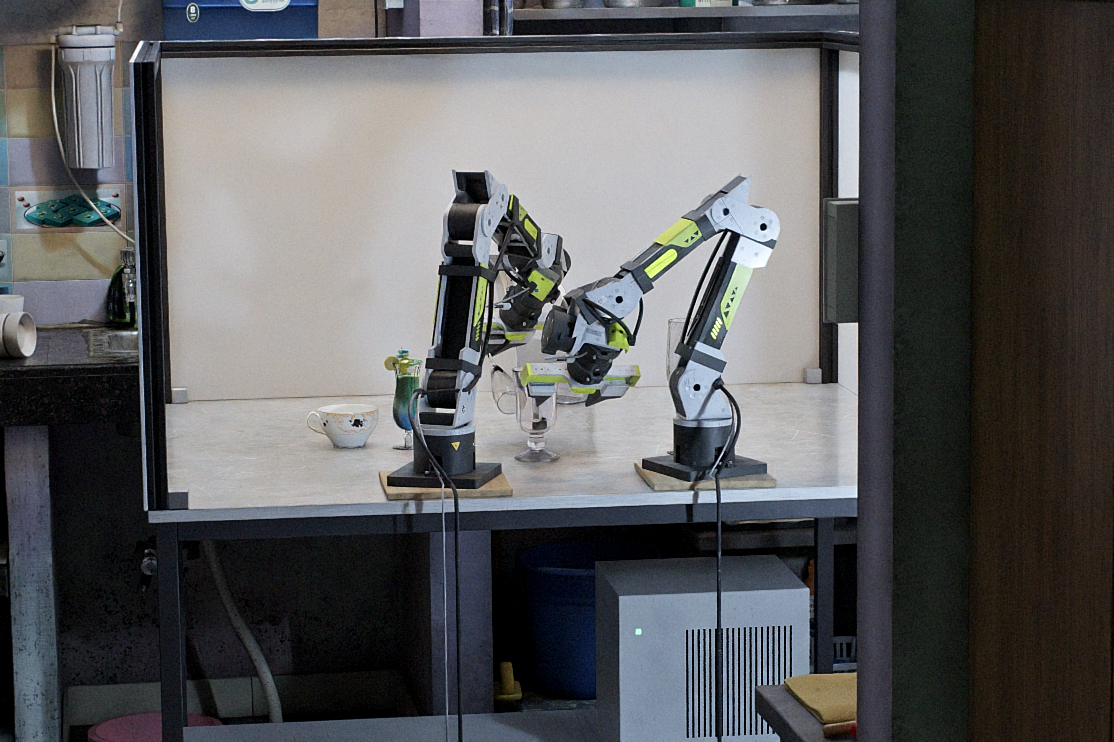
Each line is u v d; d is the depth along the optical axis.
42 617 5.533
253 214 5.183
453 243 4.375
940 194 2.501
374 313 5.236
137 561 6.116
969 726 2.568
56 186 5.974
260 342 5.217
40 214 5.975
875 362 2.575
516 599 6.267
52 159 5.963
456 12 5.420
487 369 5.278
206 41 5.099
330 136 5.180
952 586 2.554
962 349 2.525
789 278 5.326
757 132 5.279
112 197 5.994
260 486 4.358
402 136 5.197
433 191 5.218
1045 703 2.356
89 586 6.113
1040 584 2.358
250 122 5.158
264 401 5.197
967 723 2.575
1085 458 2.239
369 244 5.217
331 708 6.225
